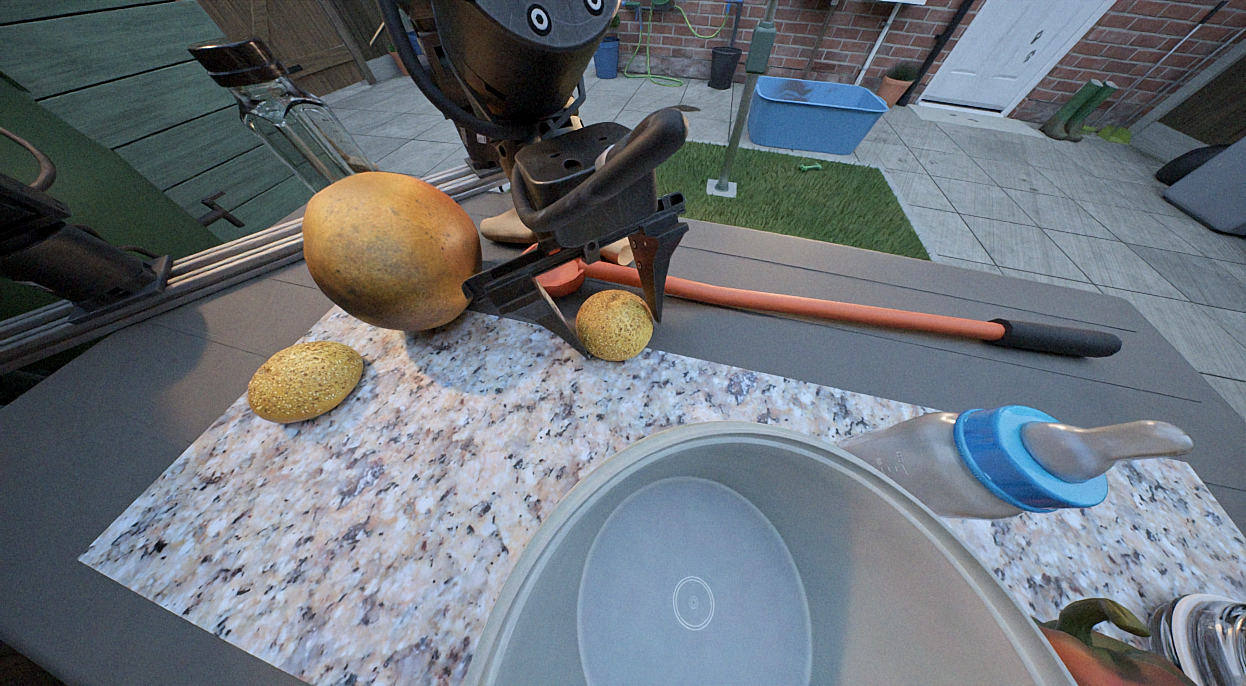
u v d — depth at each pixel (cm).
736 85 255.4
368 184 18.2
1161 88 192.4
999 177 166.0
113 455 18.7
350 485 18.0
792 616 14.6
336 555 15.9
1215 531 16.7
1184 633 12.8
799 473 10.8
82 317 22.7
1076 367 24.0
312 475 18.3
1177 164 164.0
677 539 16.6
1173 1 162.5
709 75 260.3
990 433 10.6
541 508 17.6
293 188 106.5
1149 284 113.8
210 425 20.1
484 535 16.7
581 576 15.5
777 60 239.7
